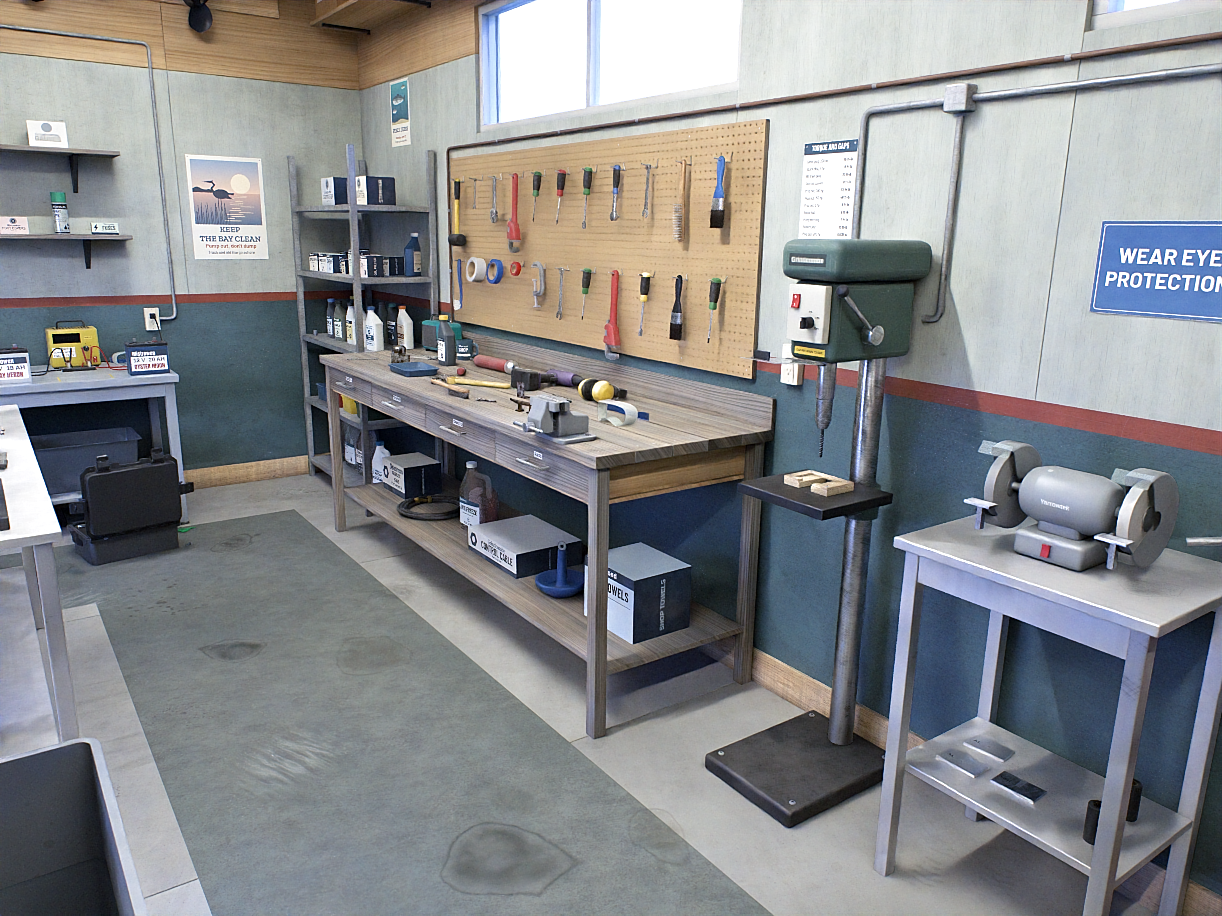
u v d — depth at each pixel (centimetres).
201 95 488.8
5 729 230.0
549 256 383.8
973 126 221.2
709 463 286.0
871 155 246.6
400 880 214.5
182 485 423.6
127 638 337.2
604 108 345.6
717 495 317.3
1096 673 213.5
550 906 207.0
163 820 234.7
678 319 311.4
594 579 262.8
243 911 204.0
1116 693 210.2
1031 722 229.0
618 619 294.1
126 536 413.7
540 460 280.1
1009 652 231.5
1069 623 172.1
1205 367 186.3
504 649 333.3
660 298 326.2
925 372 241.4
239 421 535.6
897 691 207.6
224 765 259.0
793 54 264.3
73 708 206.3
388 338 500.2
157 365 449.6
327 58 522.1
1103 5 195.4
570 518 401.1
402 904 206.9
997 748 218.6
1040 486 185.5
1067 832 189.1
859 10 243.8
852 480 247.7
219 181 502.3
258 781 251.8
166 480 416.7
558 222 374.8
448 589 387.9
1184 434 191.2
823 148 259.3
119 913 123.0
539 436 273.5
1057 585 173.8
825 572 280.1
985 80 217.2
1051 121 205.6
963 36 220.4
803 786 245.2
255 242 519.8
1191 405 189.4
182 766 258.2
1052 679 222.8
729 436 279.1
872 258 217.6
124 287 486.5
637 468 269.3
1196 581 177.0
